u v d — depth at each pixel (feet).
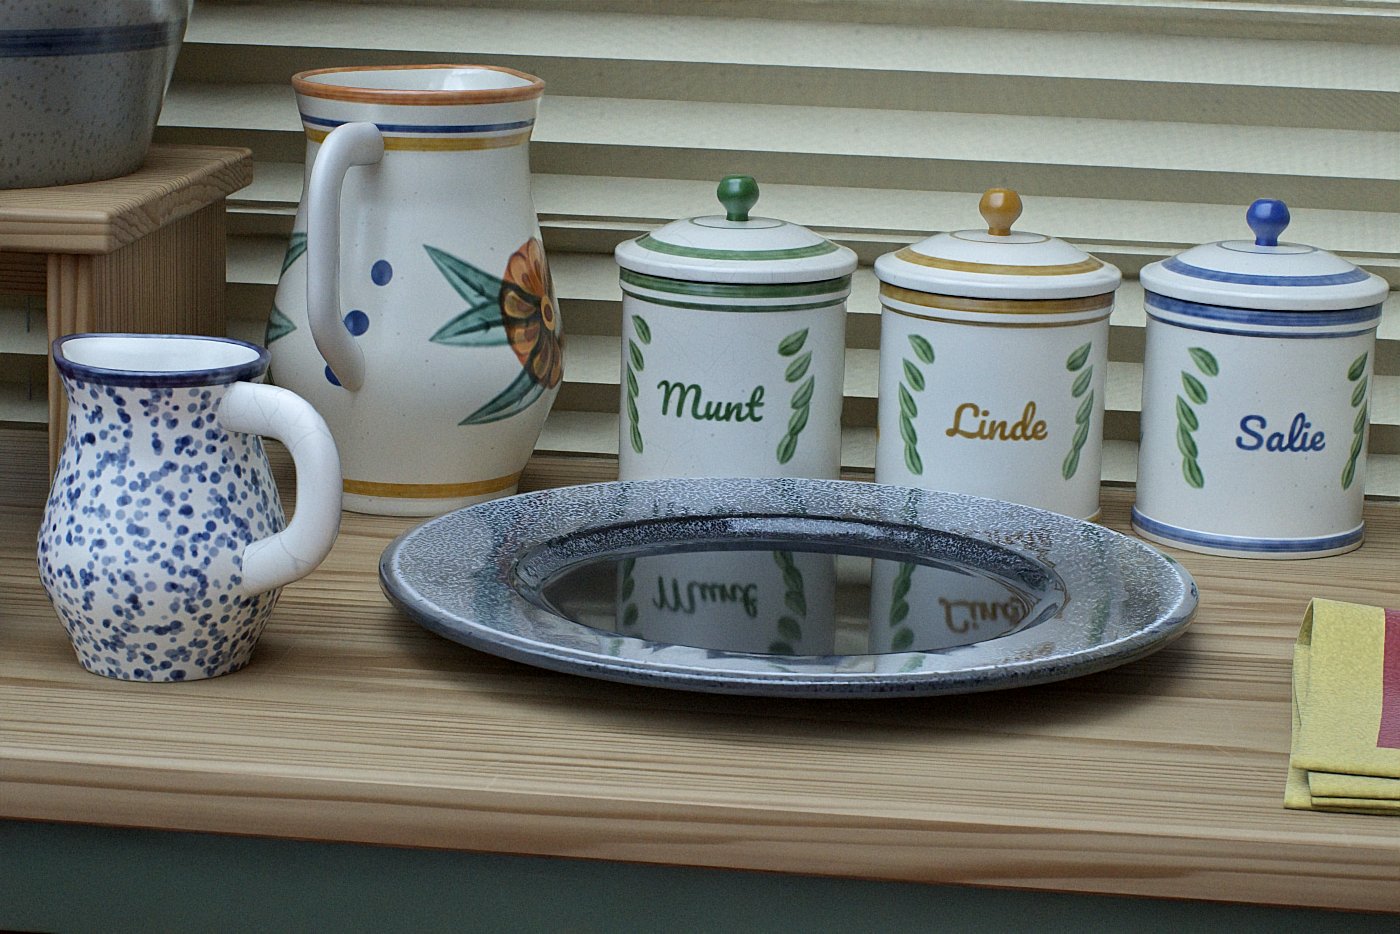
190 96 4.473
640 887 3.088
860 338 4.435
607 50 4.366
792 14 4.357
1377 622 3.332
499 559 3.584
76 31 3.725
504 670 3.353
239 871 3.135
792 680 3.101
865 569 3.694
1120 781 3.042
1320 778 2.996
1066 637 3.304
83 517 3.221
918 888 3.055
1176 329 3.931
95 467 3.221
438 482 3.994
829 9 4.343
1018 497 3.936
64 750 3.046
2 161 3.753
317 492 3.160
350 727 3.139
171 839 3.137
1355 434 3.947
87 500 3.221
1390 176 4.270
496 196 3.960
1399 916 3.003
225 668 3.300
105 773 3.030
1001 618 3.497
